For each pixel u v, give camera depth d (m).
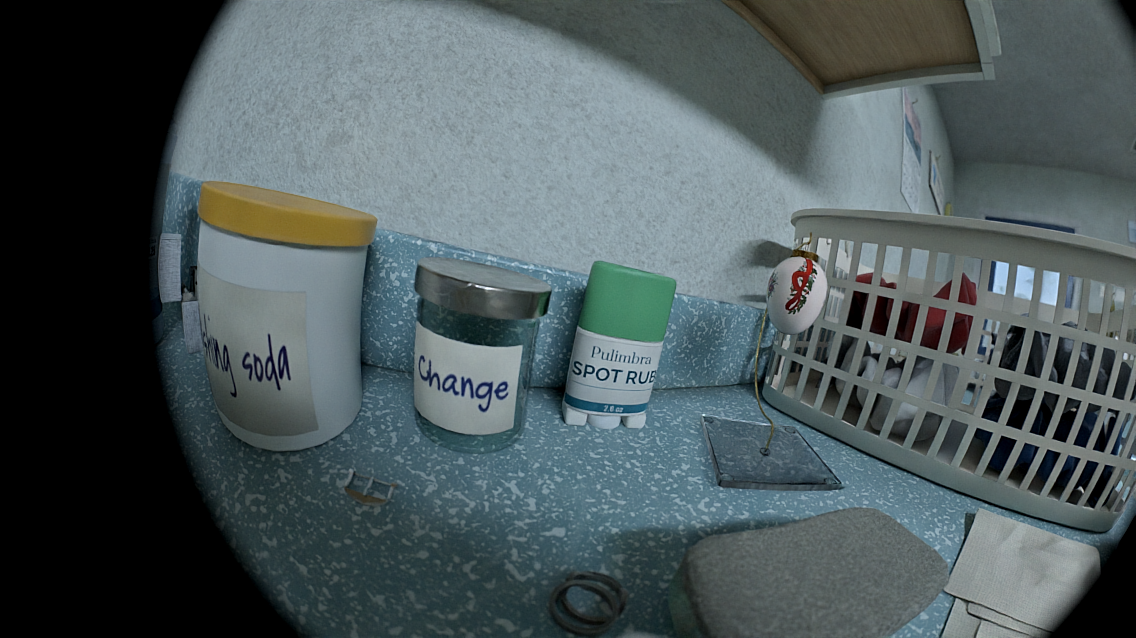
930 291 0.197
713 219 0.343
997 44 0.166
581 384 0.187
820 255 0.404
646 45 0.261
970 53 0.208
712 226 0.343
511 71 0.200
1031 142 0.971
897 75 0.322
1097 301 0.644
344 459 0.069
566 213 0.251
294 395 0.055
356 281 0.099
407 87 0.154
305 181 0.115
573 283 0.231
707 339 0.320
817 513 0.135
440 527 0.071
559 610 0.057
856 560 0.068
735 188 0.355
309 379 0.064
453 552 0.063
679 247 0.322
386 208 0.165
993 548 0.061
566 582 0.066
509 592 0.057
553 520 0.102
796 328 0.214
